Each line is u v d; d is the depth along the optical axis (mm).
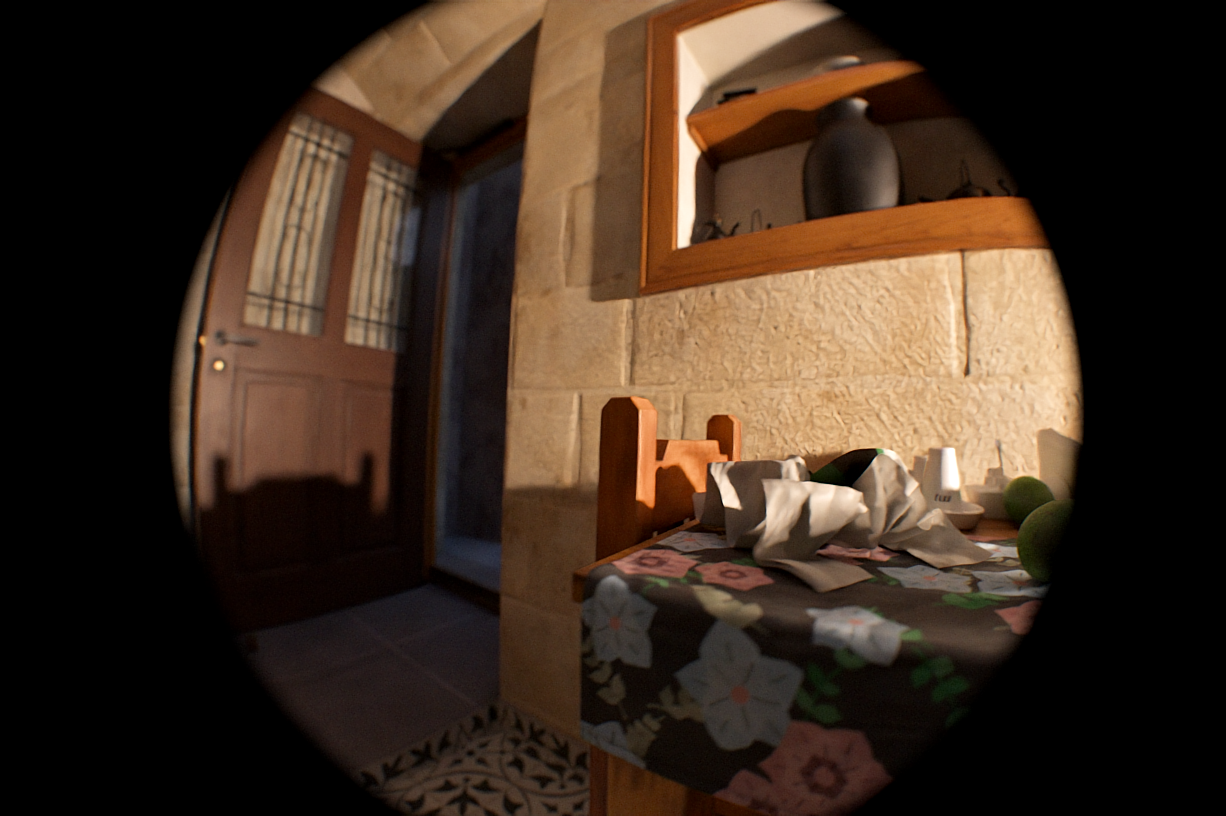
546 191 1070
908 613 198
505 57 1334
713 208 1035
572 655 936
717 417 618
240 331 1179
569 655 940
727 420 609
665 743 216
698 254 793
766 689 188
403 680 1091
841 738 165
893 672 160
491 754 935
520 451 1066
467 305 2527
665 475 424
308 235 1366
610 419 376
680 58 870
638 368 880
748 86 993
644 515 365
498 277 2452
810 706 176
